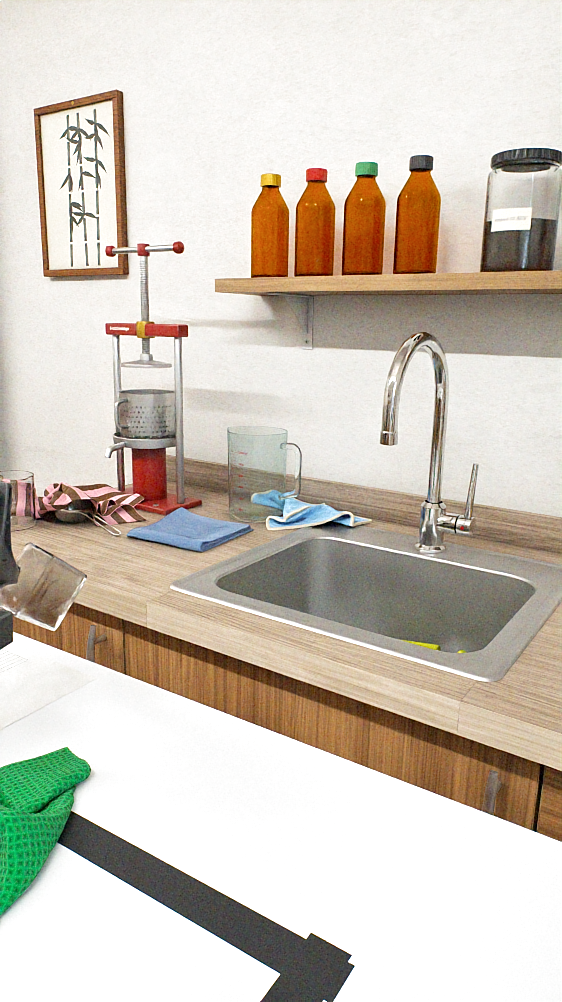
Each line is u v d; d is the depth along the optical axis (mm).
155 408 1365
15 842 546
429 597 1148
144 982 475
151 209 1575
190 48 1436
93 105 1595
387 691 752
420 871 577
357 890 556
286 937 512
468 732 707
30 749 730
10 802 632
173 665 981
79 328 1781
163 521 1286
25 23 1682
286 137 1353
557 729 660
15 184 1811
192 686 968
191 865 578
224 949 501
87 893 548
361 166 1175
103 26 1551
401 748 793
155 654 998
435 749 769
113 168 1598
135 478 1426
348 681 779
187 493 1546
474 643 1114
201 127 1458
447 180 1199
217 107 1427
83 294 1749
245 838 610
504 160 1023
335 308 1365
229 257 1481
